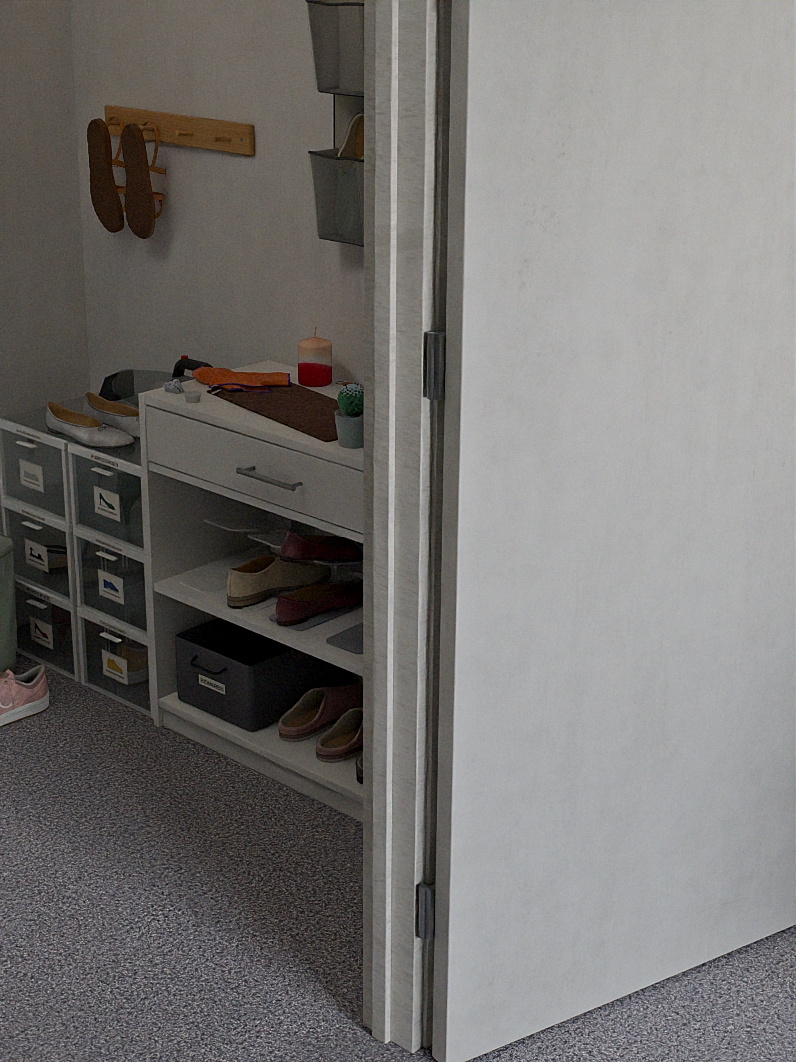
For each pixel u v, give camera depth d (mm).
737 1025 2732
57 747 3592
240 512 3705
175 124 3686
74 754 3564
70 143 3944
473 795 2465
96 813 3339
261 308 3676
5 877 3119
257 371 3592
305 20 3373
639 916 2748
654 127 2272
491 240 2184
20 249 3915
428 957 2613
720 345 2459
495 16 2085
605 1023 2736
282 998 2790
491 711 2433
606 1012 2763
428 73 2139
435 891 2536
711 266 2403
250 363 3745
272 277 3628
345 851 3219
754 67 2335
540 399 2308
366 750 2547
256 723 3513
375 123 2199
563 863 2612
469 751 2434
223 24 3532
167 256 3843
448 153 2193
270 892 3085
